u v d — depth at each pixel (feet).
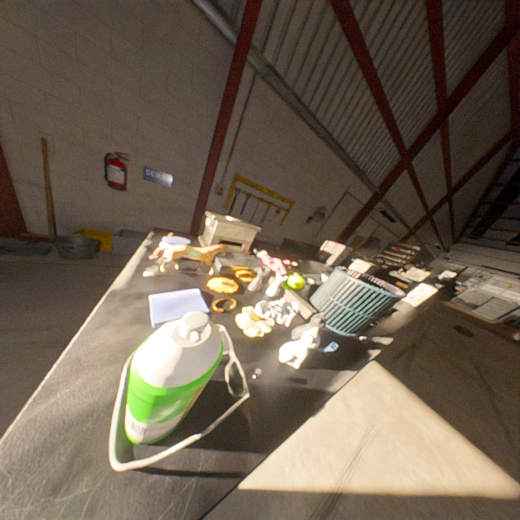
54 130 4.306
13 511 0.329
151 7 3.833
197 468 0.452
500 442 3.184
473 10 7.389
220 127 5.481
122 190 5.729
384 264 22.934
